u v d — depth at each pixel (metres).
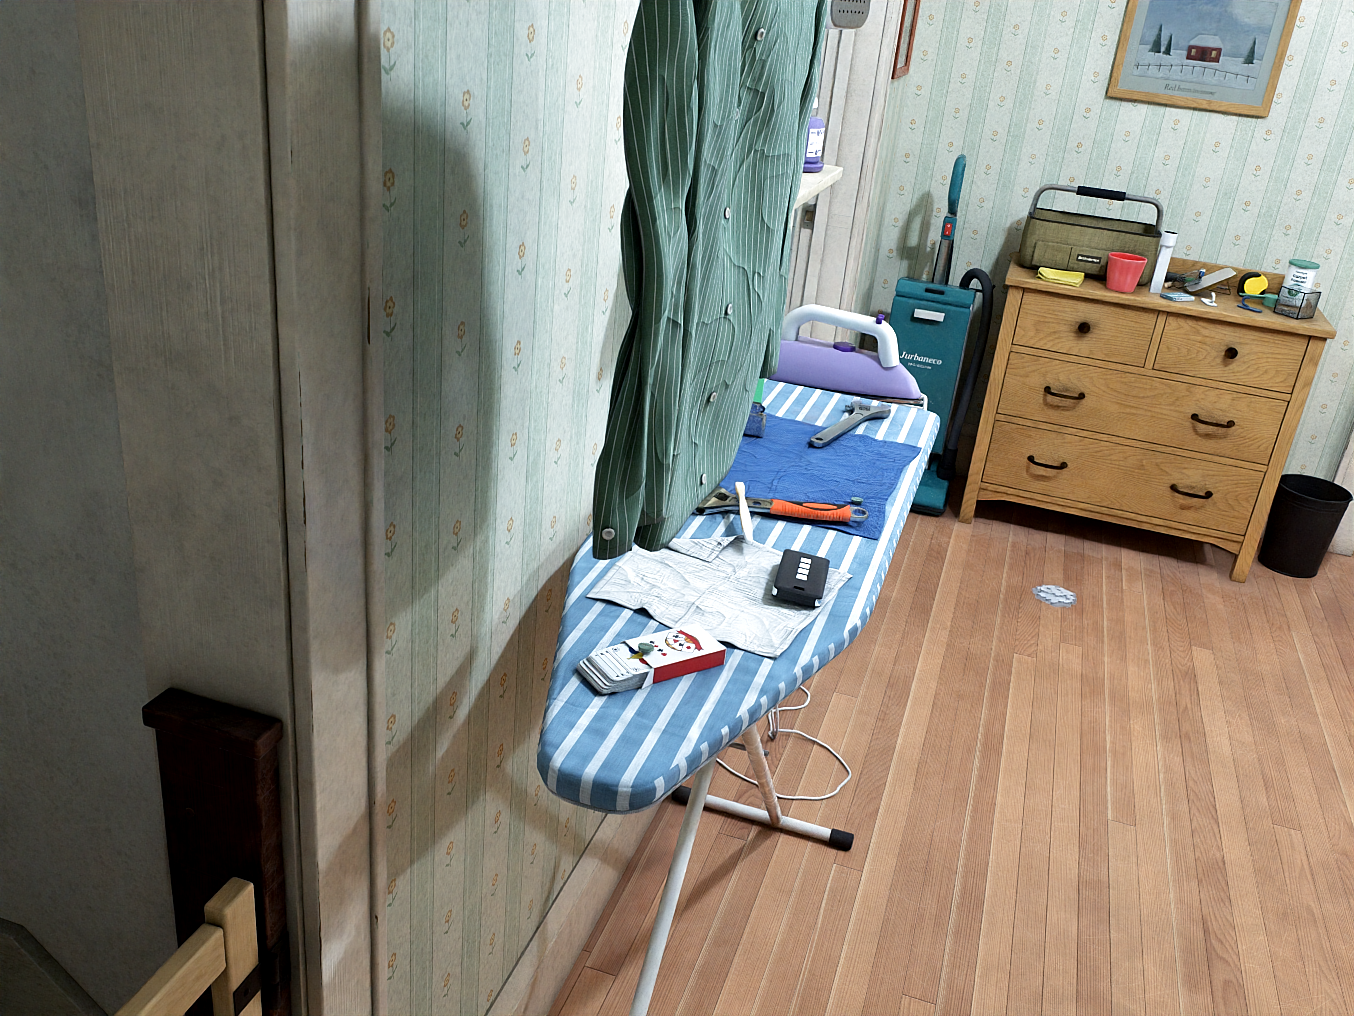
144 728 1.059
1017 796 2.527
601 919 2.083
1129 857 2.382
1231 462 3.483
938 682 2.911
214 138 0.792
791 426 1.925
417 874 1.304
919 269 3.965
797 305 3.405
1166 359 3.431
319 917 1.064
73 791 1.122
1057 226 3.513
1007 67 3.657
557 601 1.561
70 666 1.058
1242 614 3.414
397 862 1.246
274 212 0.806
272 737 0.962
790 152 1.106
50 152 0.859
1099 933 2.178
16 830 1.171
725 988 1.971
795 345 2.150
